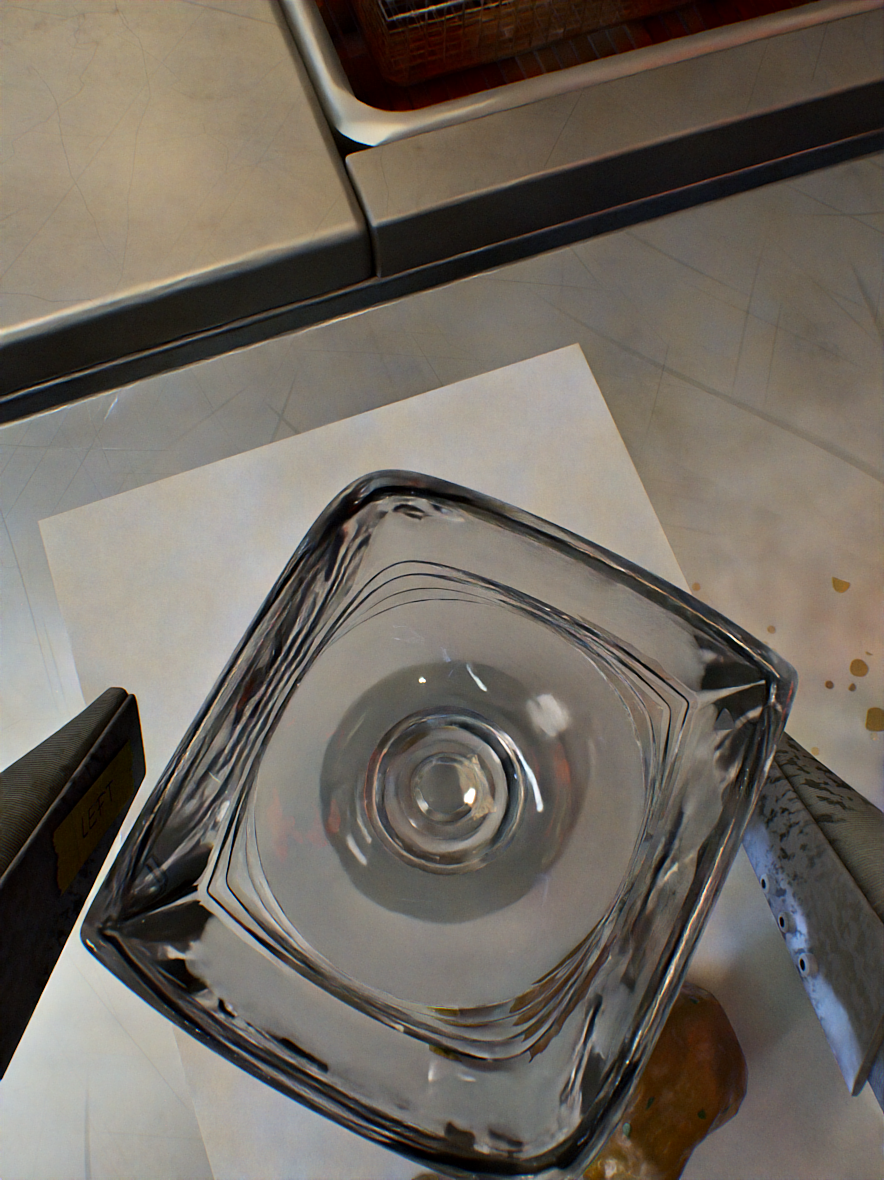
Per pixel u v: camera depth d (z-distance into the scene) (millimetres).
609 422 238
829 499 235
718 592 227
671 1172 166
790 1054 197
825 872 93
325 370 241
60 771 99
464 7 434
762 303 250
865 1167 191
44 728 213
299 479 231
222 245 251
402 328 245
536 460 234
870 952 83
